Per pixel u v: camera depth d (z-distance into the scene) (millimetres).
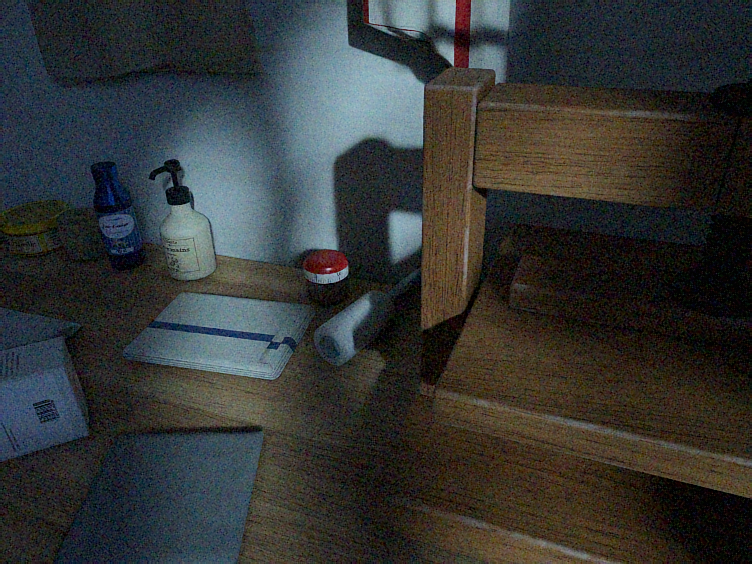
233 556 484
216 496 537
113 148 974
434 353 544
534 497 468
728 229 423
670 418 383
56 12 809
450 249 486
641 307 456
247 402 656
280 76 804
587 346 452
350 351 689
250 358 706
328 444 598
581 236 615
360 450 590
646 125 389
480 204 501
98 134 971
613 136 400
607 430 377
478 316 492
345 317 704
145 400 664
